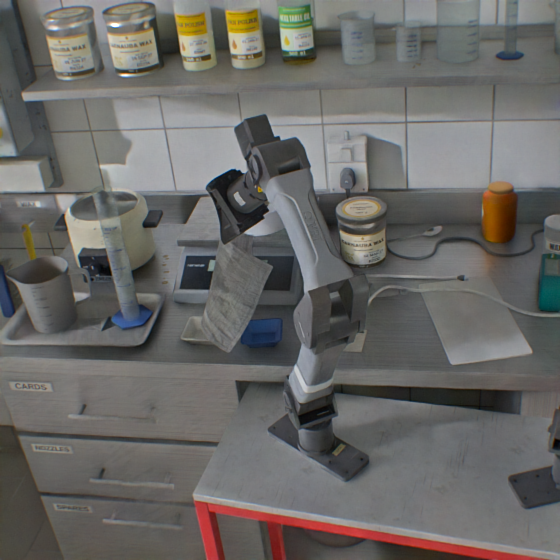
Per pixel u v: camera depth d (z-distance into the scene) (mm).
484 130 1889
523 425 1480
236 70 1735
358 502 1363
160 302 1803
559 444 1322
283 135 1982
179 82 1703
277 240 1808
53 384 1749
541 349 1571
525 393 1547
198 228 1890
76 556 2083
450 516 1319
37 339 1762
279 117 1958
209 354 1660
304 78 1647
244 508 1394
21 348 1741
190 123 2006
